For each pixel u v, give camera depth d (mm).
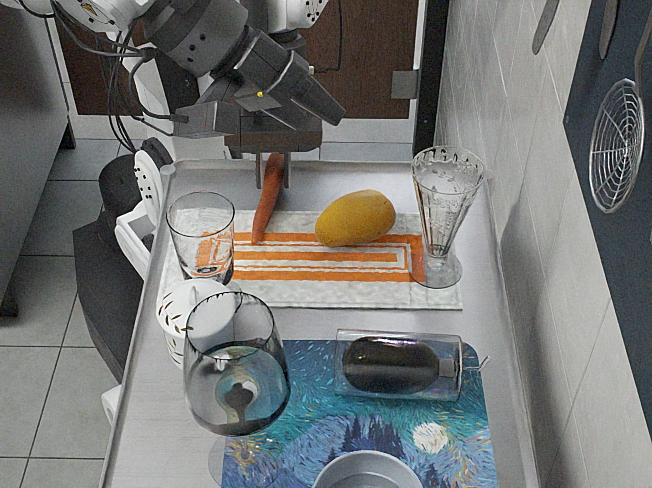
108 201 2022
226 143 1111
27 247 2343
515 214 1353
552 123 1126
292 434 962
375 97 2453
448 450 948
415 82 2415
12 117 2126
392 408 986
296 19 1089
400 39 2320
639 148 755
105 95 2467
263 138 1107
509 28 1422
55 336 2131
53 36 3069
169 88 1533
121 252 2081
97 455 1900
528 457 937
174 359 987
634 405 804
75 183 2524
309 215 1204
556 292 1094
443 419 976
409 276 1124
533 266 1223
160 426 971
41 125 2334
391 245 1163
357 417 978
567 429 1034
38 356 2088
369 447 951
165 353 1042
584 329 968
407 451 947
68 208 2450
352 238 1132
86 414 1974
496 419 977
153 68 1449
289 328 1069
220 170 1276
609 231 870
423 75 2375
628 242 813
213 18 872
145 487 919
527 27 1285
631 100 811
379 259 1145
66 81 2879
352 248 1159
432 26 2269
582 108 973
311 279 1120
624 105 830
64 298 2216
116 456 944
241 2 1065
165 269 1133
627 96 822
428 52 2324
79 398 2004
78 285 2019
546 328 1143
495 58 1544
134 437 961
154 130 1572
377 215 1127
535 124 1227
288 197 1235
